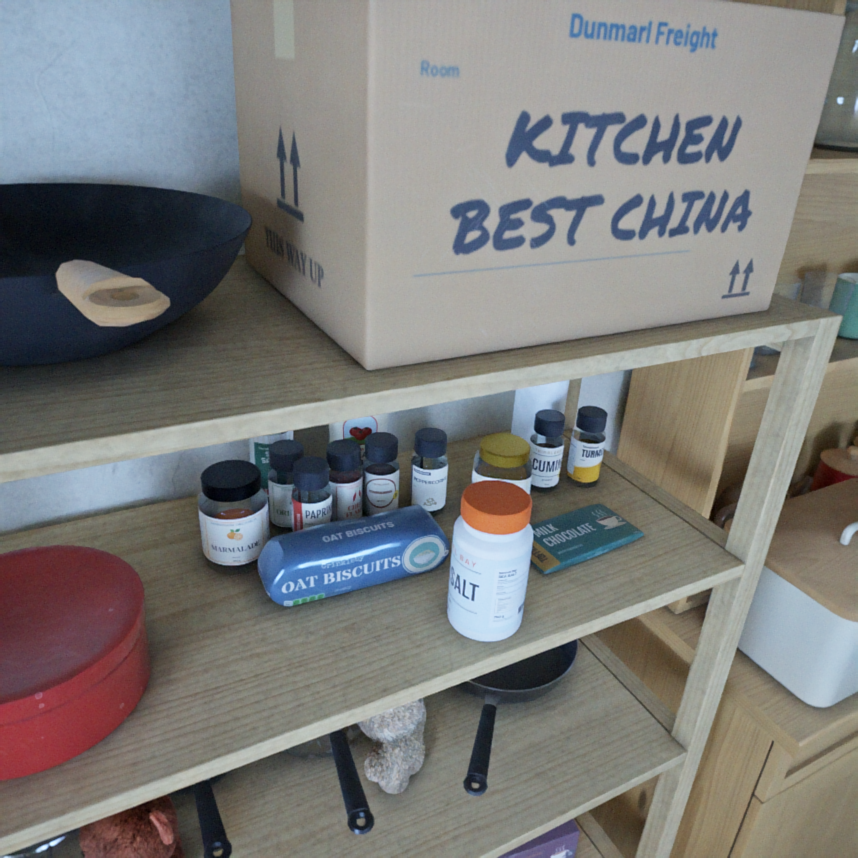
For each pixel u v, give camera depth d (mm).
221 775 913
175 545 827
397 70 453
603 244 589
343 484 834
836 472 1373
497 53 478
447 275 532
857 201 1286
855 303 1202
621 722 1035
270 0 578
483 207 522
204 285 515
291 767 943
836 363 1131
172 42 720
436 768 952
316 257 585
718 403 1060
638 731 1022
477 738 915
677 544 879
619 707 1059
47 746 556
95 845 708
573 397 1120
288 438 870
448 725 1015
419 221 503
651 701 1073
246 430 470
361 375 531
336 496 842
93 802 544
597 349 605
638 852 1137
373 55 442
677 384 1124
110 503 894
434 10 448
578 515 905
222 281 722
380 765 868
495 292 559
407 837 866
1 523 841
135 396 480
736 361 1019
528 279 569
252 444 866
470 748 983
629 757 983
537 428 937
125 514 875
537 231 553
